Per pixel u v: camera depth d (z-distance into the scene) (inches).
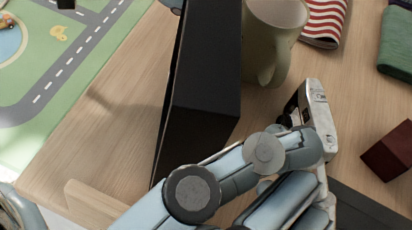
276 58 20.86
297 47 25.31
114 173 17.88
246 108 21.49
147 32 23.91
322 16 26.61
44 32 69.54
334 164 20.16
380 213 16.31
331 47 25.34
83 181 17.40
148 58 22.60
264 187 9.29
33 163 17.54
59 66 65.37
